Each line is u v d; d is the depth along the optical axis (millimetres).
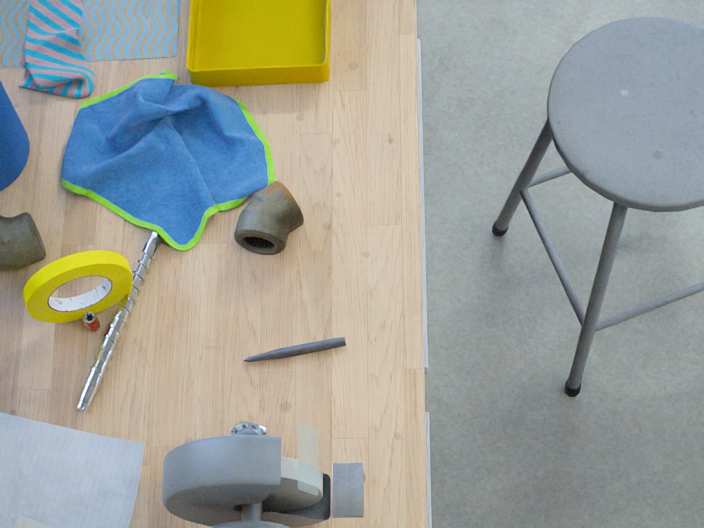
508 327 2736
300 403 1736
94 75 1917
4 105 1765
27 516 1689
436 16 3005
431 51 2972
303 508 1644
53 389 1751
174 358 1762
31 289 1682
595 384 2688
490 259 2790
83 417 1736
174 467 1515
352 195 1840
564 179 2851
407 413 1728
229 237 1822
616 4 3006
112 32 1946
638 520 2586
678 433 2646
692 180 2150
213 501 1533
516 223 2817
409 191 1840
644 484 2611
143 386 1749
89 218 1839
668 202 2140
